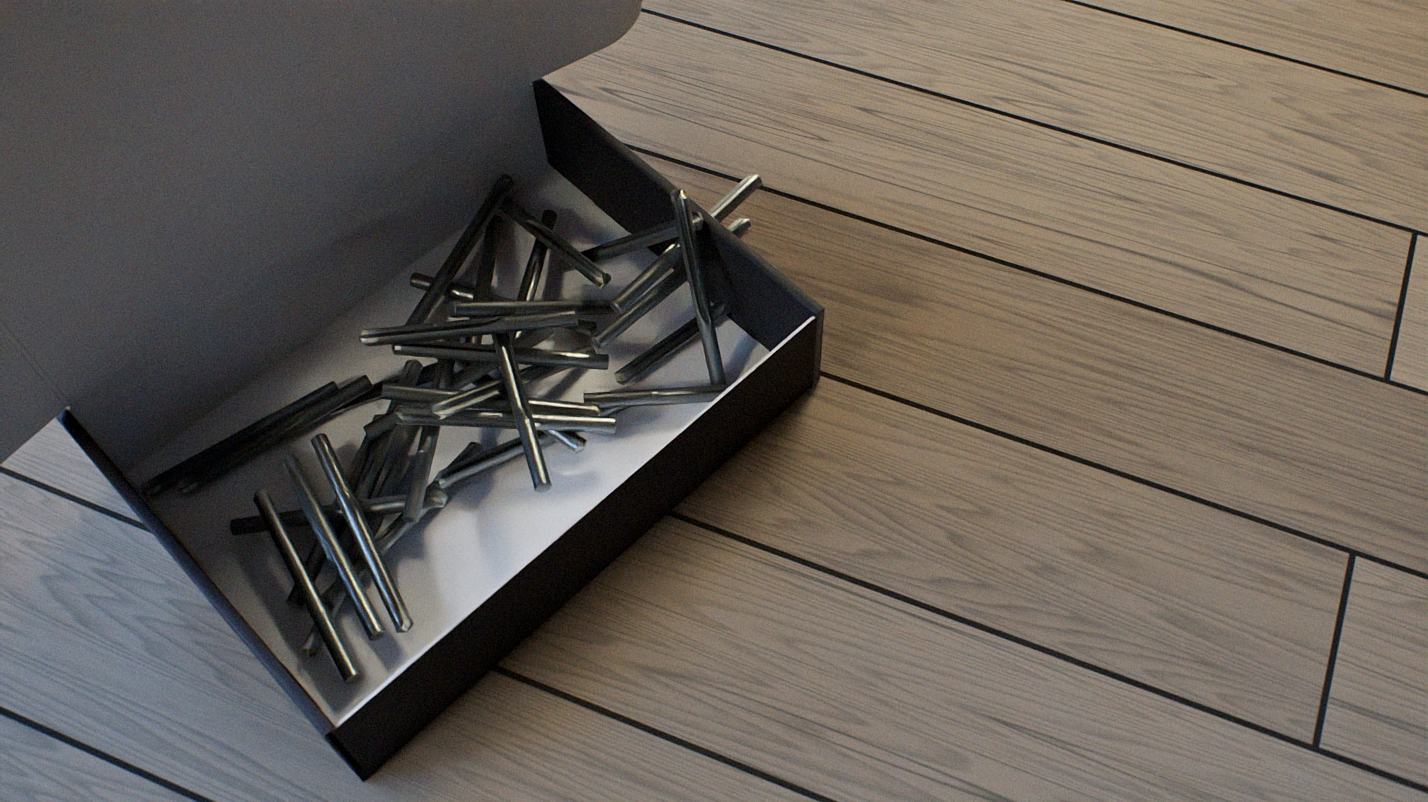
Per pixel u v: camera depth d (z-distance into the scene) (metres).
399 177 0.805
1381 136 0.907
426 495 0.758
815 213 0.882
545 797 0.698
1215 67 0.940
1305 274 0.853
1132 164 0.898
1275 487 0.779
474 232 0.853
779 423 0.805
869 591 0.751
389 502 0.755
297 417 0.793
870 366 0.824
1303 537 0.764
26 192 0.615
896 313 0.842
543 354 0.786
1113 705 0.718
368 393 0.809
